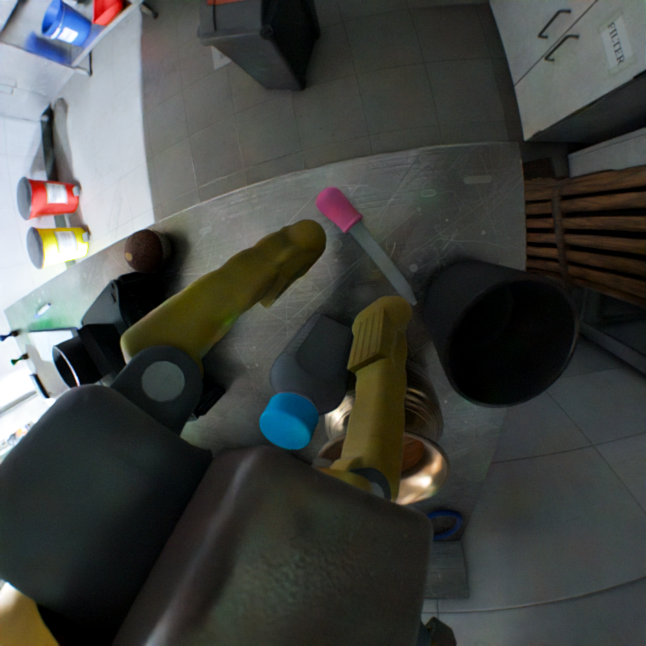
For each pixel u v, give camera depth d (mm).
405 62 701
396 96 766
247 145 966
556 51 346
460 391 124
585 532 224
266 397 265
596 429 396
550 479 346
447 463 122
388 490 62
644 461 264
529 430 482
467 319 179
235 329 242
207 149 1008
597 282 322
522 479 374
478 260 168
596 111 357
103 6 607
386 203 171
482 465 234
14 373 1015
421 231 172
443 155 148
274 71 681
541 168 629
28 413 993
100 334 174
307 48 705
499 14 462
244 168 1008
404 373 100
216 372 271
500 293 165
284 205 189
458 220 162
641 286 221
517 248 157
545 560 218
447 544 300
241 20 421
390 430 78
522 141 703
